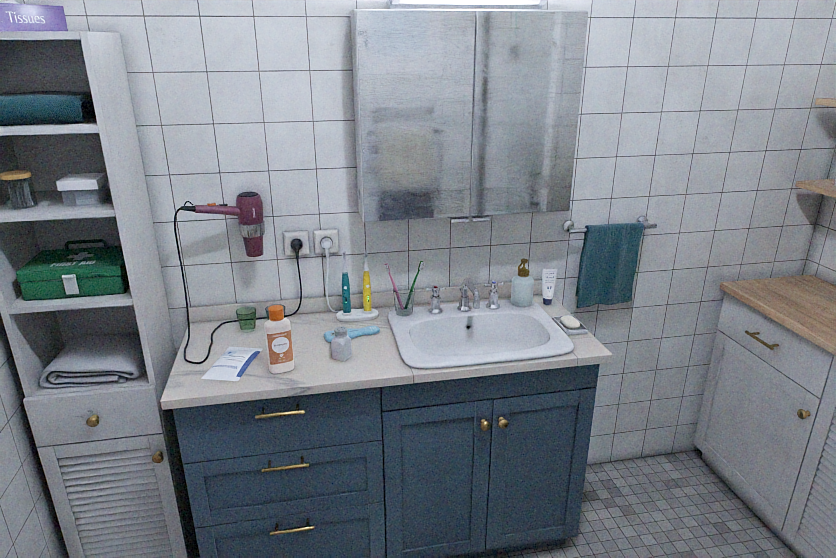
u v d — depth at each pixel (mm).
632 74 2037
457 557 2168
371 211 1882
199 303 2047
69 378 1778
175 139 1838
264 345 1898
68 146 1772
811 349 1993
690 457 2707
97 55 1496
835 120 2253
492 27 1746
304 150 1924
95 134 1774
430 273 2170
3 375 1685
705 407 2564
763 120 2196
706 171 2230
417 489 1949
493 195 1940
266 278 2059
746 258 2411
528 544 2212
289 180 1951
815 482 2029
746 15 2036
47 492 1898
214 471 1768
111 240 1896
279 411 1734
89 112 1584
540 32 1777
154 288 1872
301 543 1941
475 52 1767
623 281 2254
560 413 1944
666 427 2670
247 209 1855
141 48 1730
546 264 2247
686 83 2086
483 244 2167
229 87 1813
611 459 2679
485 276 2217
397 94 1765
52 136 1754
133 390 1776
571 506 2098
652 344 2482
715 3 2001
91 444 1815
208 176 1898
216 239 1977
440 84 1778
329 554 1980
